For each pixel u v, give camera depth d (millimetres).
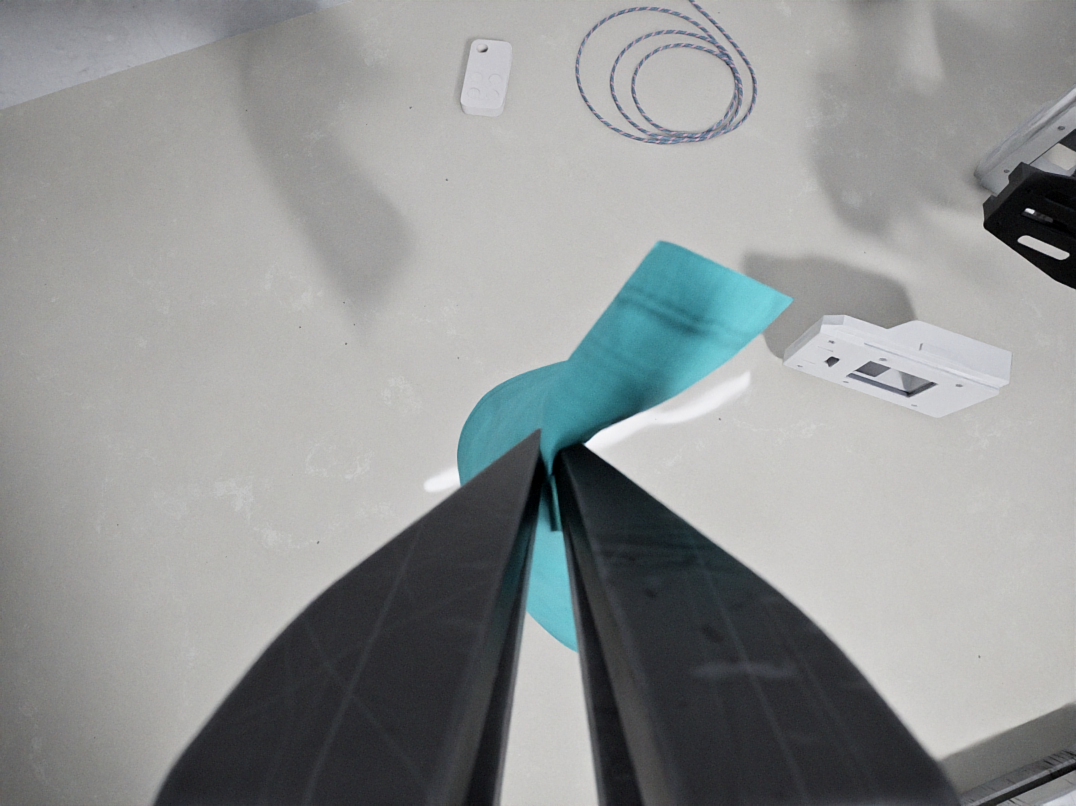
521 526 75
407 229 490
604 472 86
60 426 456
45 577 429
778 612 54
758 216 488
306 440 450
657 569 61
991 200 356
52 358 469
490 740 72
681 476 440
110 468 448
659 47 525
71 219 499
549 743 399
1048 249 478
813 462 440
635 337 89
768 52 526
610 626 57
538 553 125
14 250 493
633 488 80
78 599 425
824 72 520
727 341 94
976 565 421
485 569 62
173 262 487
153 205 500
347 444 449
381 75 527
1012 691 401
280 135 514
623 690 52
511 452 94
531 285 477
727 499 435
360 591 57
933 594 417
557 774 395
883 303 469
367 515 437
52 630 421
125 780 397
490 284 478
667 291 87
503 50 518
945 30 530
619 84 520
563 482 94
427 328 470
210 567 430
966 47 525
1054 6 536
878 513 431
